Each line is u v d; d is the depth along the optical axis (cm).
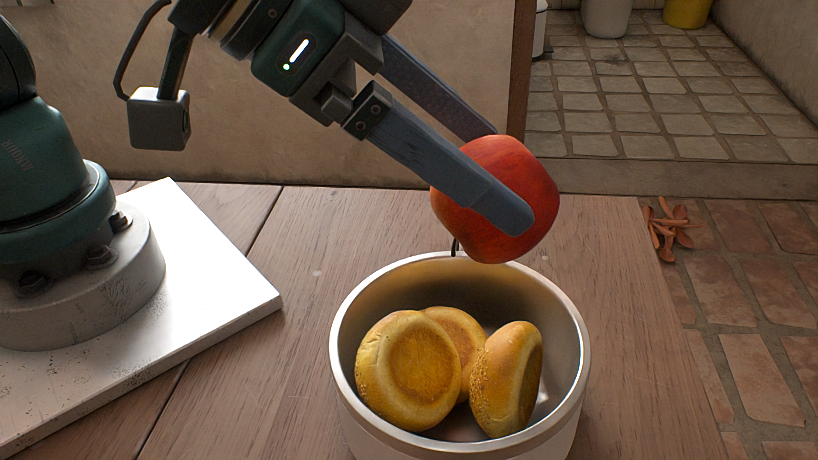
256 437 39.1
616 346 44.2
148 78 188.1
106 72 188.6
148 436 39.8
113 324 45.4
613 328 45.7
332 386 42.3
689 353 43.4
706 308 149.8
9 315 41.4
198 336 44.6
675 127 230.4
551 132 231.7
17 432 38.2
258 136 196.7
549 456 32.4
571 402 31.4
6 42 36.8
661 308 47.3
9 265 42.5
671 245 169.2
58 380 41.6
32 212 40.4
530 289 40.3
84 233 42.7
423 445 29.7
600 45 308.4
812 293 152.6
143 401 41.8
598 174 204.3
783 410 124.4
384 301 41.5
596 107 247.7
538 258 53.0
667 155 212.8
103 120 200.4
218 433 39.5
